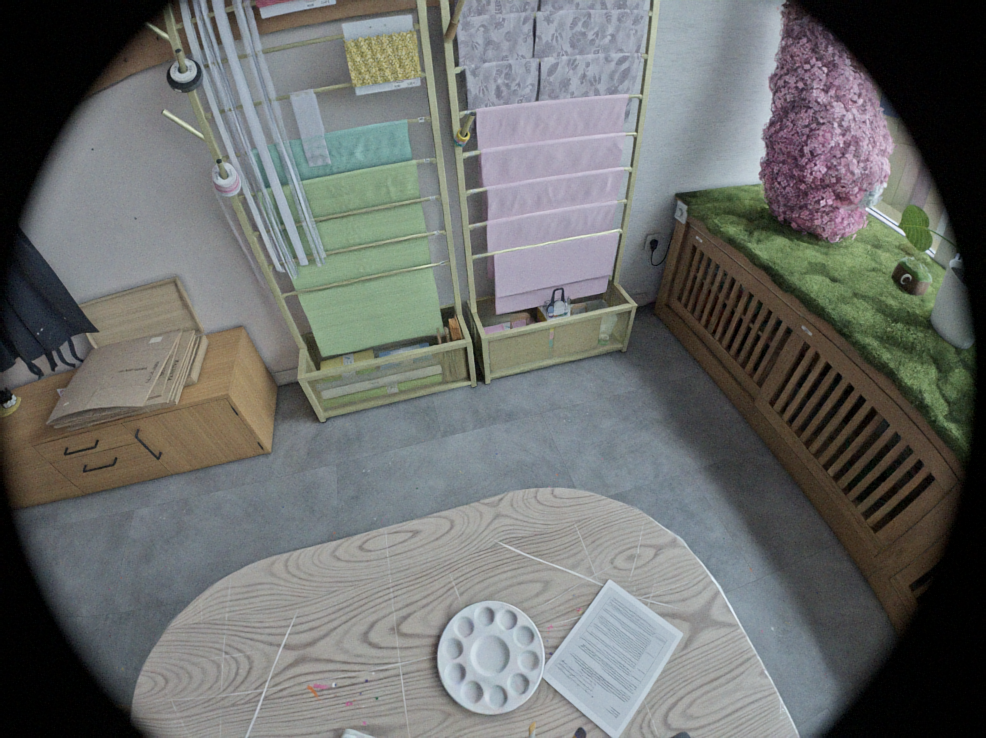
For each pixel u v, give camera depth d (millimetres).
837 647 1176
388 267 1744
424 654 654
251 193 1393
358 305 1816
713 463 1699
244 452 1822
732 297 1778
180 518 1660
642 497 1621
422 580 738
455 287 1870
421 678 630
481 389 2061
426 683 625
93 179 1292
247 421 1701
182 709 591
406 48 1200
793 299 1436
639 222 2041
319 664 648
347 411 1965
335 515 1647
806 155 1396
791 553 1415
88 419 1410
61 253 1417
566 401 1976
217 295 1749
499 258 1828
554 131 1518
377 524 1612
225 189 1298
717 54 1542
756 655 610
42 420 1540
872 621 1206
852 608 1252
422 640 670
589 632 660
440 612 699
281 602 719
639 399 1957
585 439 1823
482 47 1266
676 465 1706
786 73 1395
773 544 1445
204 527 1630
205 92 1138
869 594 1271
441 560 761
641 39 1345
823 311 1311
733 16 1436
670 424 1848
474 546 776
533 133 1507
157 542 1586
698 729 550
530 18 1227
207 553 1552
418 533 799
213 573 1496
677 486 1641
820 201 1459
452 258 1767
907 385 1067
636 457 1745
